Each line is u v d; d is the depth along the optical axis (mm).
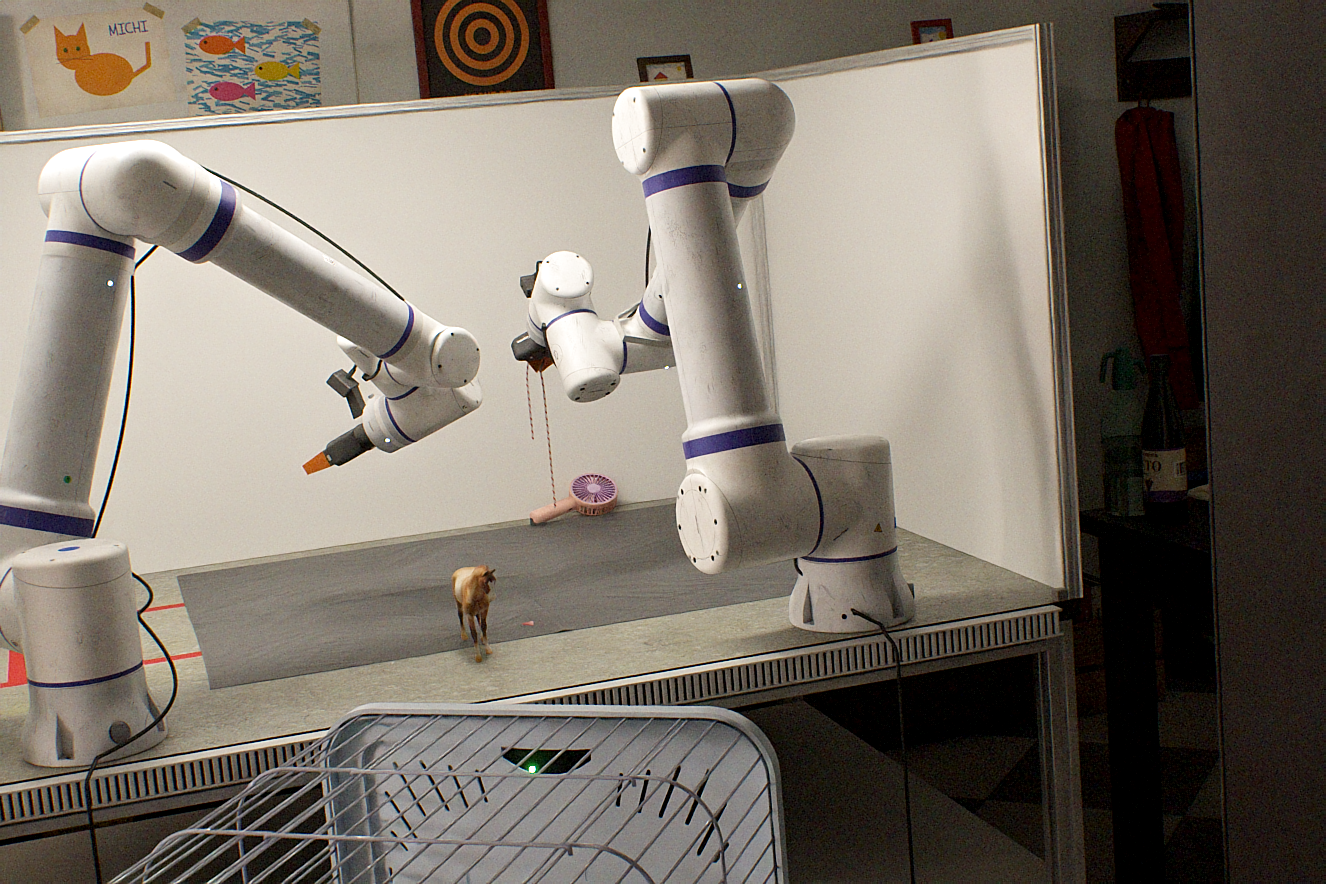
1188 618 4921
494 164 3969
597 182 4042
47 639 2594
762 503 2852
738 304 2896
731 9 4614
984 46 3095
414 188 3924
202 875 3519
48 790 2548
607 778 1698
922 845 3361
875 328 3656
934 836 3398
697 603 3208
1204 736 4513
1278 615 872
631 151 2924
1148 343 4979
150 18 4197
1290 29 809
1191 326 5043
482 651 3021
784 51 4670
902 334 3542
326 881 3436
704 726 1876
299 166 3848
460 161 3947
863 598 2939
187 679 3007
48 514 2732
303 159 3849
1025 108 2993
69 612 2586
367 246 3910
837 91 3683
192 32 4228
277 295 2877
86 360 2770
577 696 2761
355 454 3285
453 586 3045
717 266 2886
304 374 3903
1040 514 3120
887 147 3499
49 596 2582
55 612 2585
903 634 2916
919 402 3510
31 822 2583
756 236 4152
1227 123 860
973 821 3453
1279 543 864
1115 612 3527
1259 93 835
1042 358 3046
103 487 3808
